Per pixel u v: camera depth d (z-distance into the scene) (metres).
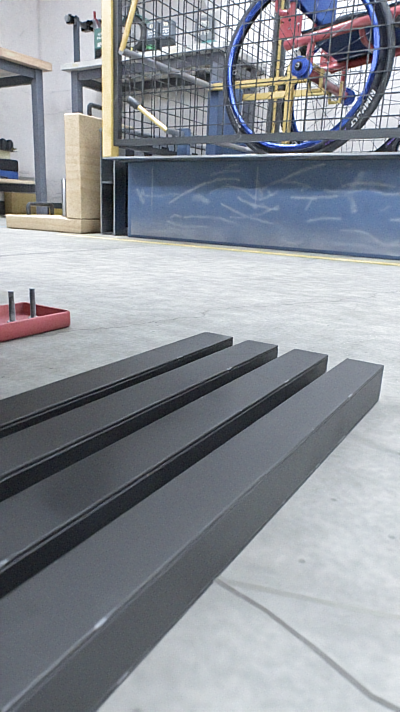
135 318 0.558
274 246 1.601
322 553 0.187
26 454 0.197
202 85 1.981
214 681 0.135
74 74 3.121
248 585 0.168
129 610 0.129
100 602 0.126
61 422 0.227
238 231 1.656
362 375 0.312
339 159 1.440
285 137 1.411
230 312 0.612
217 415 0.242
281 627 0.153
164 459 0.198
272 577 0.174
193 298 0.694
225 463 0.197
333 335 0.520
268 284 0.854
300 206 1.530
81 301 0.640
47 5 3.694
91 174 1.958
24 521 0.156
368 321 0.595
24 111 3.810
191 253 1.354
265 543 0.192
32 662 0.109
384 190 1.396
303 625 0.154
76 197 1.935
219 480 0.184
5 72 3.182
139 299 0.670
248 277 0.930
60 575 0.134
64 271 0.905
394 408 0.331
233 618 0.156
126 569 0.137
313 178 1.492
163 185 1.772
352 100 2.122
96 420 0.231
